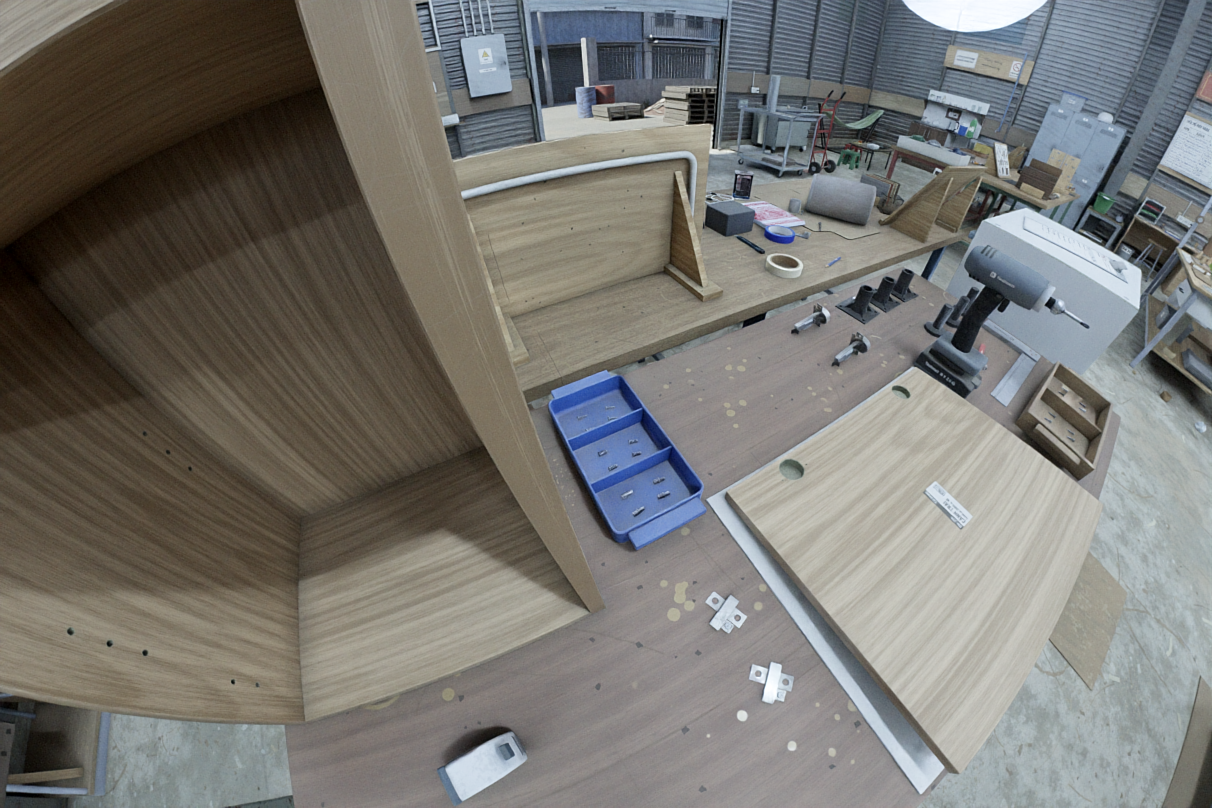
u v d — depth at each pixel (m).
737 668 0.324
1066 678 0.639
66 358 0.152
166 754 0.548
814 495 0.430
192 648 0.188
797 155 5.350
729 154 5.194
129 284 0.181
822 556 0.369
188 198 0.179
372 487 0.470
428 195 0.060
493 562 0.402
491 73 3.361
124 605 0.146
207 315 0.235
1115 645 0.638
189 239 0.195
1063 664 0.672
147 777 0.471
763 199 1.338
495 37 3.108
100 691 0.098
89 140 0.053
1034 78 3.273
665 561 0.414
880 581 0.335
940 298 0.794
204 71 0.059
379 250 0.290
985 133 4.366
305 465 0.389
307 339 0.303
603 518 0.439
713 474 0.494
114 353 0.196
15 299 0.109
